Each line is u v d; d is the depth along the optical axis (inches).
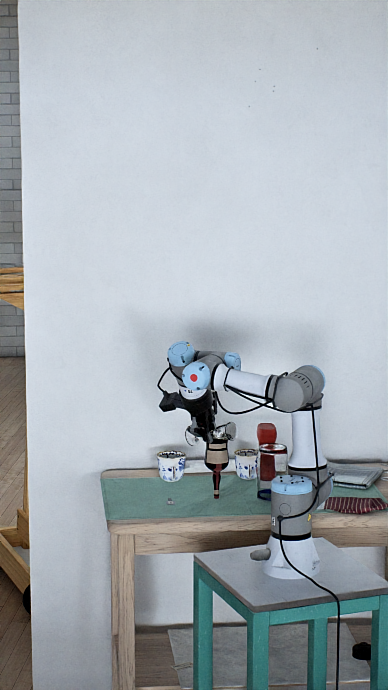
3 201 357.45
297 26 148.50
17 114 353.83
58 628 158.05
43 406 153.21
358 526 138.61
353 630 156.47
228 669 146.24
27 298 150.86
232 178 150.75
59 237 150.02
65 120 147.83
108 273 151.26
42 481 154.74
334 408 156.62
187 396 133.41
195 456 156.00
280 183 151.38
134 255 151.19
